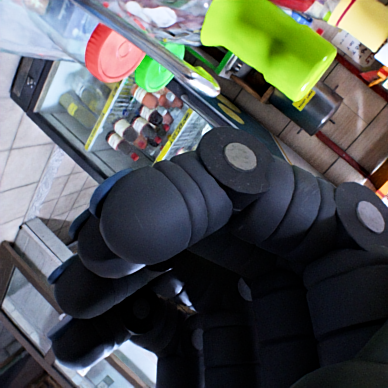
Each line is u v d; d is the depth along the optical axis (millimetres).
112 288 90
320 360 67
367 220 71
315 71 135
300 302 86
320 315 68
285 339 84
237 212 71
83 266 88
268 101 1503
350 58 1433
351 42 1408
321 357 66
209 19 144
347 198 73
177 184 60
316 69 134
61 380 2833
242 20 141
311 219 69
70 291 85
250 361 99
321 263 71
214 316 109
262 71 153
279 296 89
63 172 2663
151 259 59
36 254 2701
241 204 68
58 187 2773
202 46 1692
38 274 2771
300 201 68
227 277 111
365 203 74
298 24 138
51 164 2428
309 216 69
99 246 72
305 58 134
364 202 74
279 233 70
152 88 359
